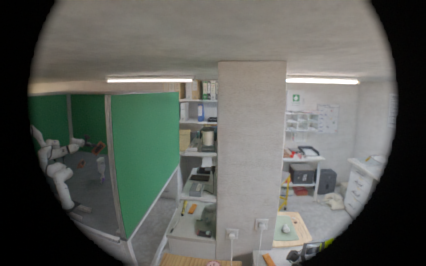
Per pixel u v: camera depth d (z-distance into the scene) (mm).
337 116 2782
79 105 2256
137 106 1123
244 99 932
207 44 594
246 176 959
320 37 470
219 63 934
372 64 841
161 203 2532
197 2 297
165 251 1650
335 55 701
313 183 2558
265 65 907
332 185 2613
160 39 530
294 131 2895
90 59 839
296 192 2727
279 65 899
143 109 1207
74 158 2034
